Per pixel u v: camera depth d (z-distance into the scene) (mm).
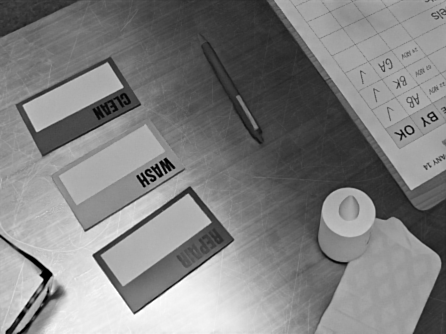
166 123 649
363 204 535
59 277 567
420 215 591
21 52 698
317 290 556
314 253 575
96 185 610
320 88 668
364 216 528
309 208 598
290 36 703
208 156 629
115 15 722
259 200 604
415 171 610
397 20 707
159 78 677
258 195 606
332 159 625
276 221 592
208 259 572
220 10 723
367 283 552
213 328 541
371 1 722
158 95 667
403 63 677
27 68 686
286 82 672
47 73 683
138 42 702
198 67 684
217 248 575
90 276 567
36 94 664
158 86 672
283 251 577
